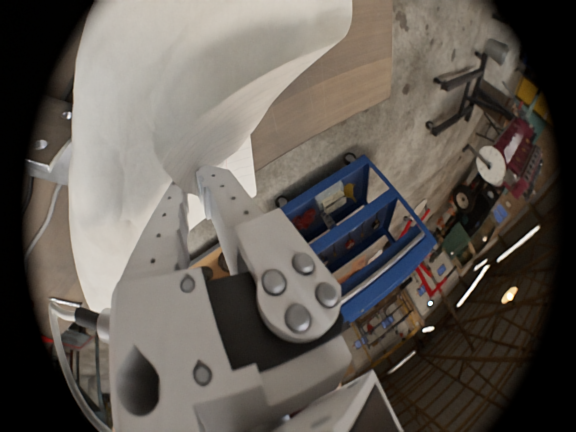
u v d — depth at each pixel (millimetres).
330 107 137
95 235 58
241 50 81
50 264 80
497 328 3950
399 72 1064
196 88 78
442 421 2983
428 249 871
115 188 59
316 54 60
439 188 3371
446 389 3892
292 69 59
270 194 1331
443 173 2913
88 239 57
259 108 78
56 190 61
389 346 7388
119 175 58
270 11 71
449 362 4863
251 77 95
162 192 95
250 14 67
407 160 1910
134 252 50
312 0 74
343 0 73
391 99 1214
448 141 2164
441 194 3804
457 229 4421
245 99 56
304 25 83
